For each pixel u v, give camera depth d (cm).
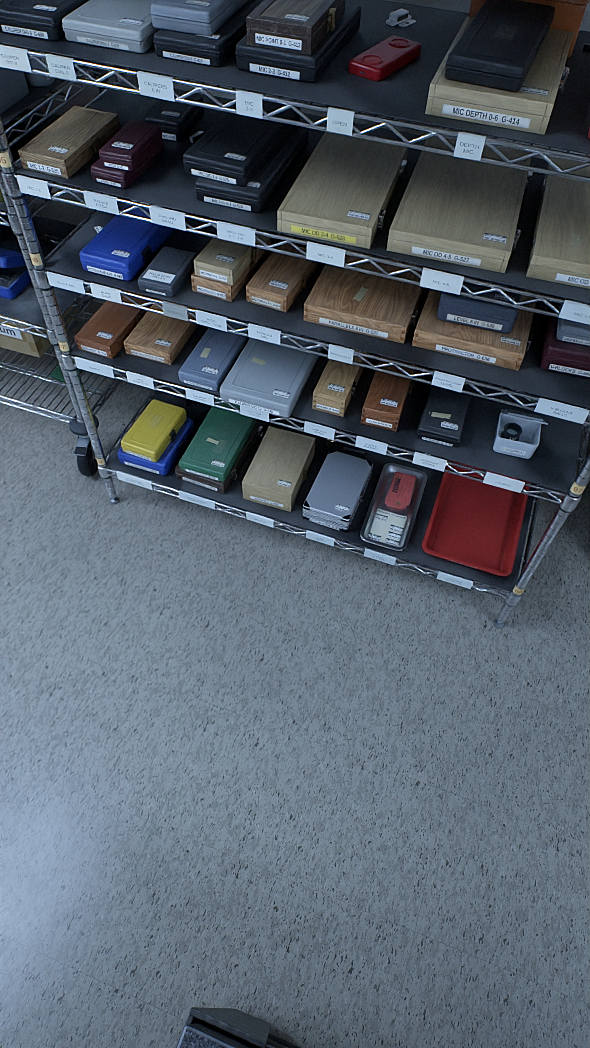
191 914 143.4
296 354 155.8
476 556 177.2
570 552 199.8
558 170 92.3
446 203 114.9
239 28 105.3
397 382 149.2
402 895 146.4
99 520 202.7
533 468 141.9
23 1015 132.8
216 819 154.5
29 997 134.5
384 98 98.3
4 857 149.0
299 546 198.9
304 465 185.6
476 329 127.0
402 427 148.0
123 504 206.4
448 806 157.3
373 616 185.9
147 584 190.2
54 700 170.0
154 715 168.3
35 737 164.5
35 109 144.2
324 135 128.3
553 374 125.8
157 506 206.3
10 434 222.1
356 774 161.1
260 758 162.8
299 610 186.5
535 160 132.0
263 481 181.1
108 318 161.7
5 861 148.6
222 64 103.9
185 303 135.7
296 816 155.3
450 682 175.2
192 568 193.6
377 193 116.5
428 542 177.7
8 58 107.4
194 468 184.1
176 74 101.4
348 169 121.1
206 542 199.0
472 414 150.8
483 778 161.2
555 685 175.4
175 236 149.4
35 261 139.4
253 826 153.8
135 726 166.6
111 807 155.5
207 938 141.0
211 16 100.8
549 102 89.8
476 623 185.4
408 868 149.5
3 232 193.5
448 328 127.0
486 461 142.8
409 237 109.9
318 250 114.4
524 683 175.5
